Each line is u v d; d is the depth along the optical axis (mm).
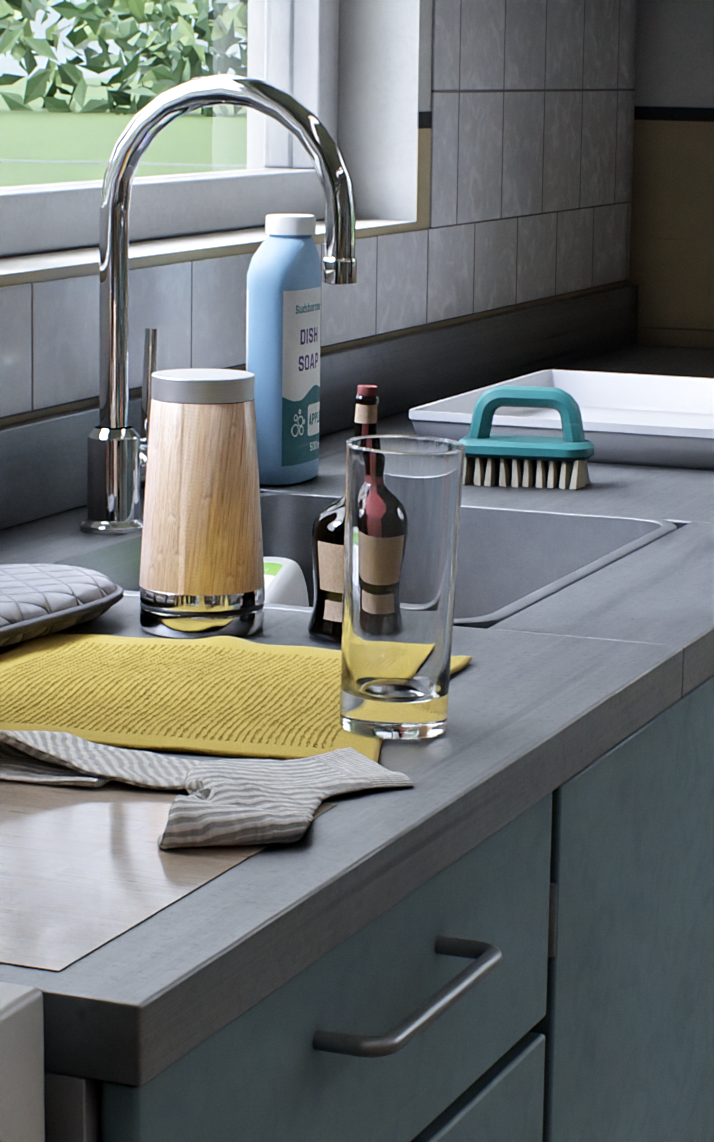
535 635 1868
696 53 3761
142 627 1863
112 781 1471
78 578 1879
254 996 1230
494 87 3284
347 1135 1363
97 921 1230
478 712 1644
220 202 2839
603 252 3722
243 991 1218
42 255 2480
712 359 3655
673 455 2652
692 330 3820
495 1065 1595
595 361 3608
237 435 1829
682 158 3789
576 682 1727
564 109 3527
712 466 2642
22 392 2298
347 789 1447
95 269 2405
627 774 1763
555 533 2380
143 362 2302
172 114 2184
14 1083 1089
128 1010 1126
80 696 1660
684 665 1845
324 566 1828
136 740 1551
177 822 1340
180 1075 1179
